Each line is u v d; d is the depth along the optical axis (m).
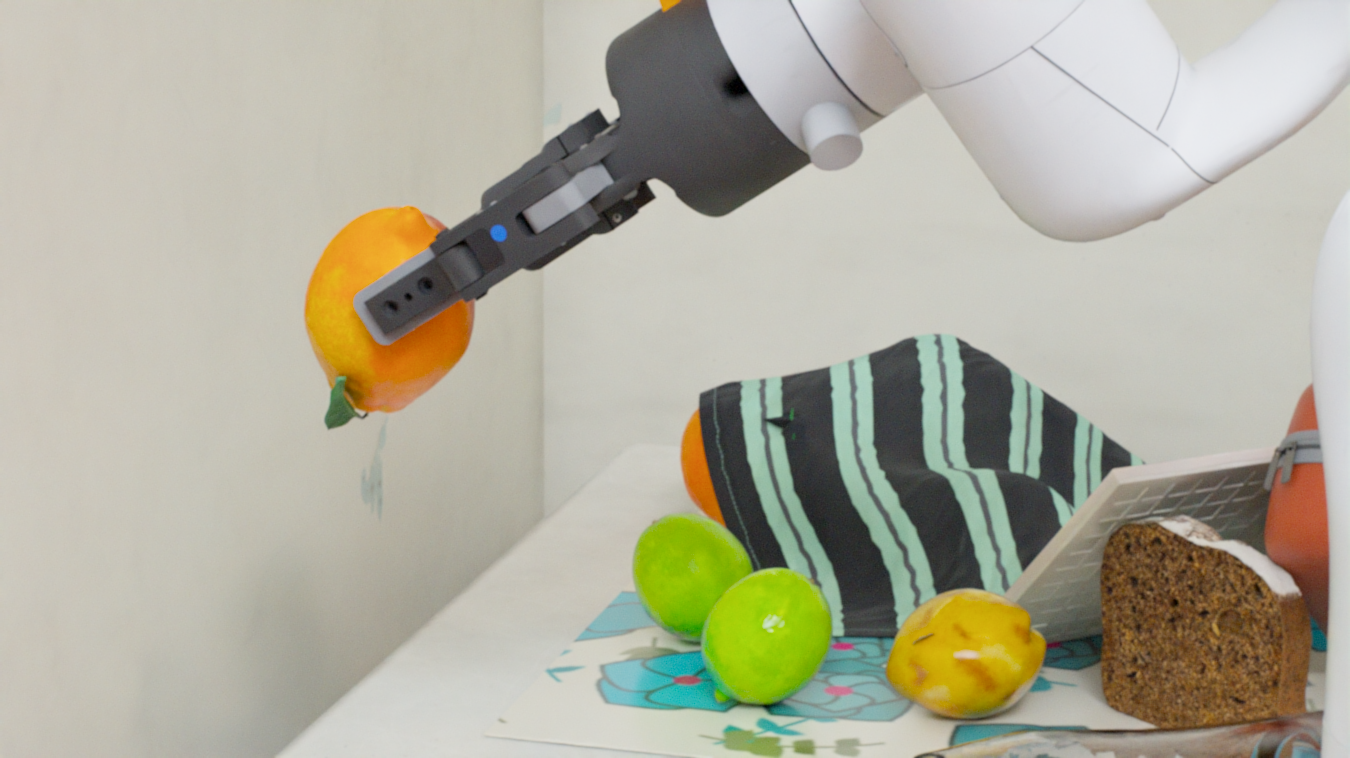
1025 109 1.004
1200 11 1.740
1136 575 1.331
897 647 1.338
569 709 1.354
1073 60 0.998
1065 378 1.807
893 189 1.808
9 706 1.239
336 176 1.539
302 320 1.509
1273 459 1.283
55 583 1.270
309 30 1.492
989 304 1.809
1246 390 1.781
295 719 1.536
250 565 1.467
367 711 1.354
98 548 1.307
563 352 1.884
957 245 1.806
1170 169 1.013
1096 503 1.322
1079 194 1.017
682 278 1.854
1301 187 1.747
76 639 1.293
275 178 1.464
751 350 1.853
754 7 1.089
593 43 1.836
